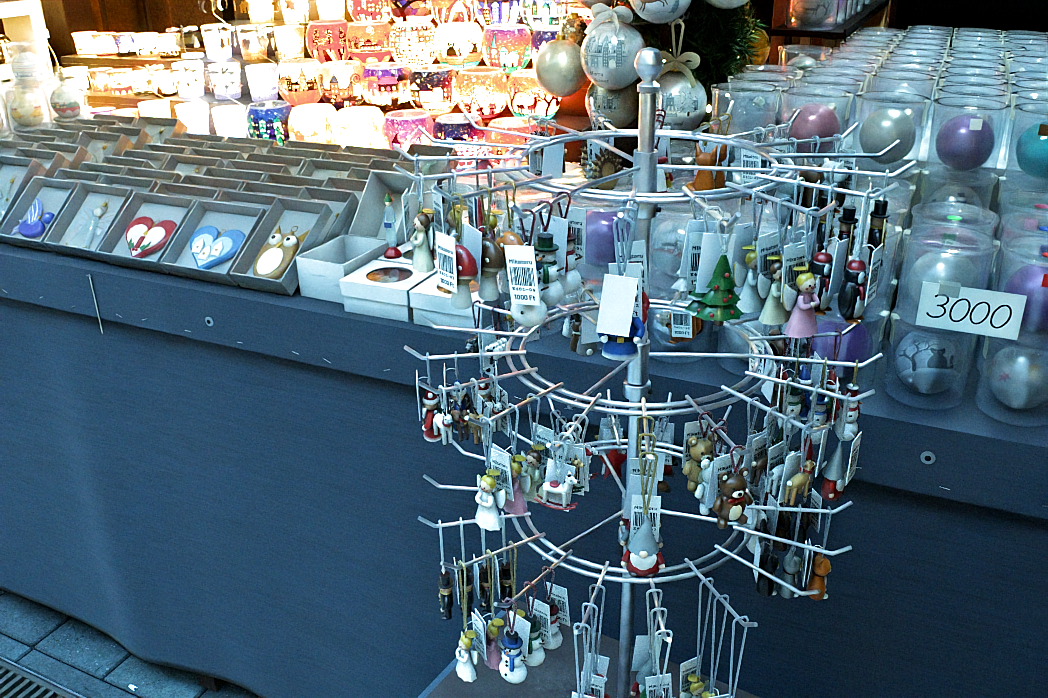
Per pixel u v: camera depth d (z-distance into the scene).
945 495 0.934
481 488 0.628
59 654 1.879
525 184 0.591
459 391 0.713
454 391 0.714
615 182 0.779
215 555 1.558
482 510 0.637
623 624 0.834
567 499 0.599
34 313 1.503
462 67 1.953
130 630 1.748
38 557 1.840
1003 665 0.997
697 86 1.346
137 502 1.586
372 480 1.305
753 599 1.107
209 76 2.218
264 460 1.400
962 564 0.972
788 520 0.813
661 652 1.203
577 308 0.863
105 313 1.399
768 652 1.129
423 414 0.718
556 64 1.397
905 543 0.992
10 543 1.859
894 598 1.024
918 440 0.923
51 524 1.763
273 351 1.271
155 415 1.470
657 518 0.601
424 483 1.265
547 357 1.078
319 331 1.218
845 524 1.012
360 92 1.968
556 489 0.593
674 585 1.150
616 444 0.915
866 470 0.961
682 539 1.116
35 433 1.652
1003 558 0.948
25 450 1.691
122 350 1.439
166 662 1.752
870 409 0.945
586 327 0.825
